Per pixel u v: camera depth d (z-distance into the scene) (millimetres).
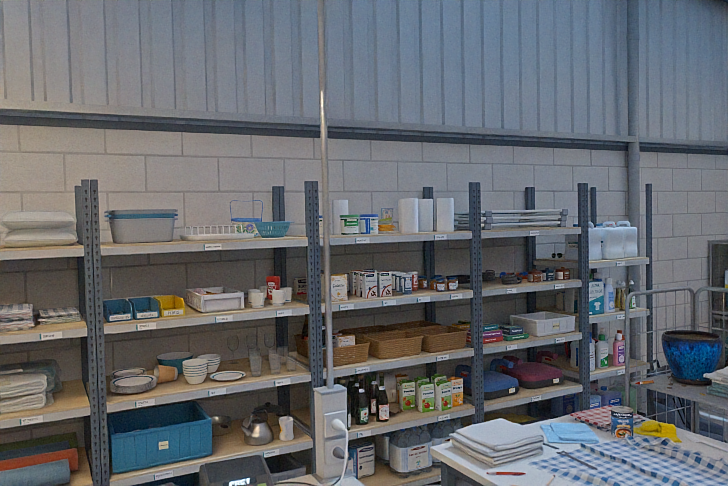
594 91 5655
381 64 4621
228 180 4055
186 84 3966
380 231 4086
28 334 2992
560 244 5437
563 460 2366
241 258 4108
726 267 6549
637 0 5637
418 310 4765
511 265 5184
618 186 5758
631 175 5707
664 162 6050
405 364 3990
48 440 3479
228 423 3835
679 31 6185
